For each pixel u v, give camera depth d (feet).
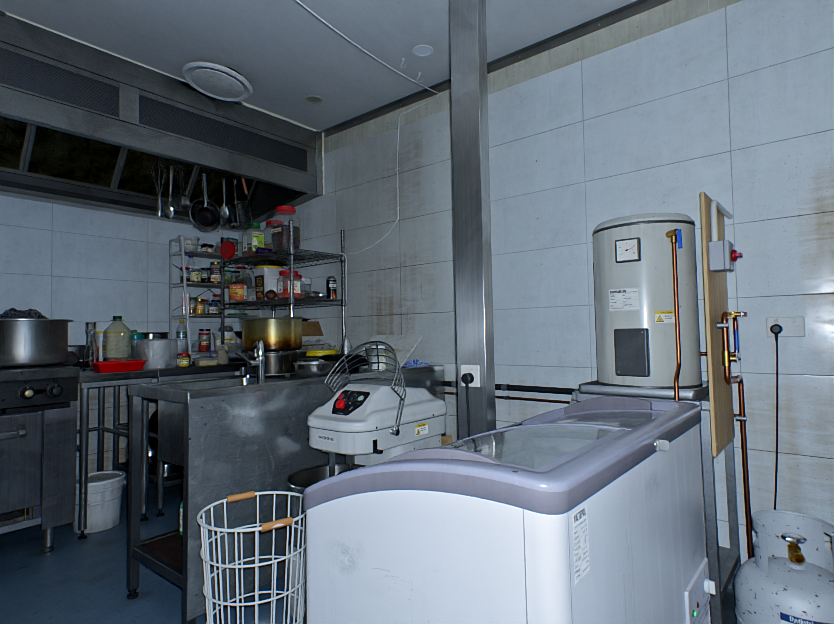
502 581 2.606
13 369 8.409
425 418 6.976
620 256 6.410
